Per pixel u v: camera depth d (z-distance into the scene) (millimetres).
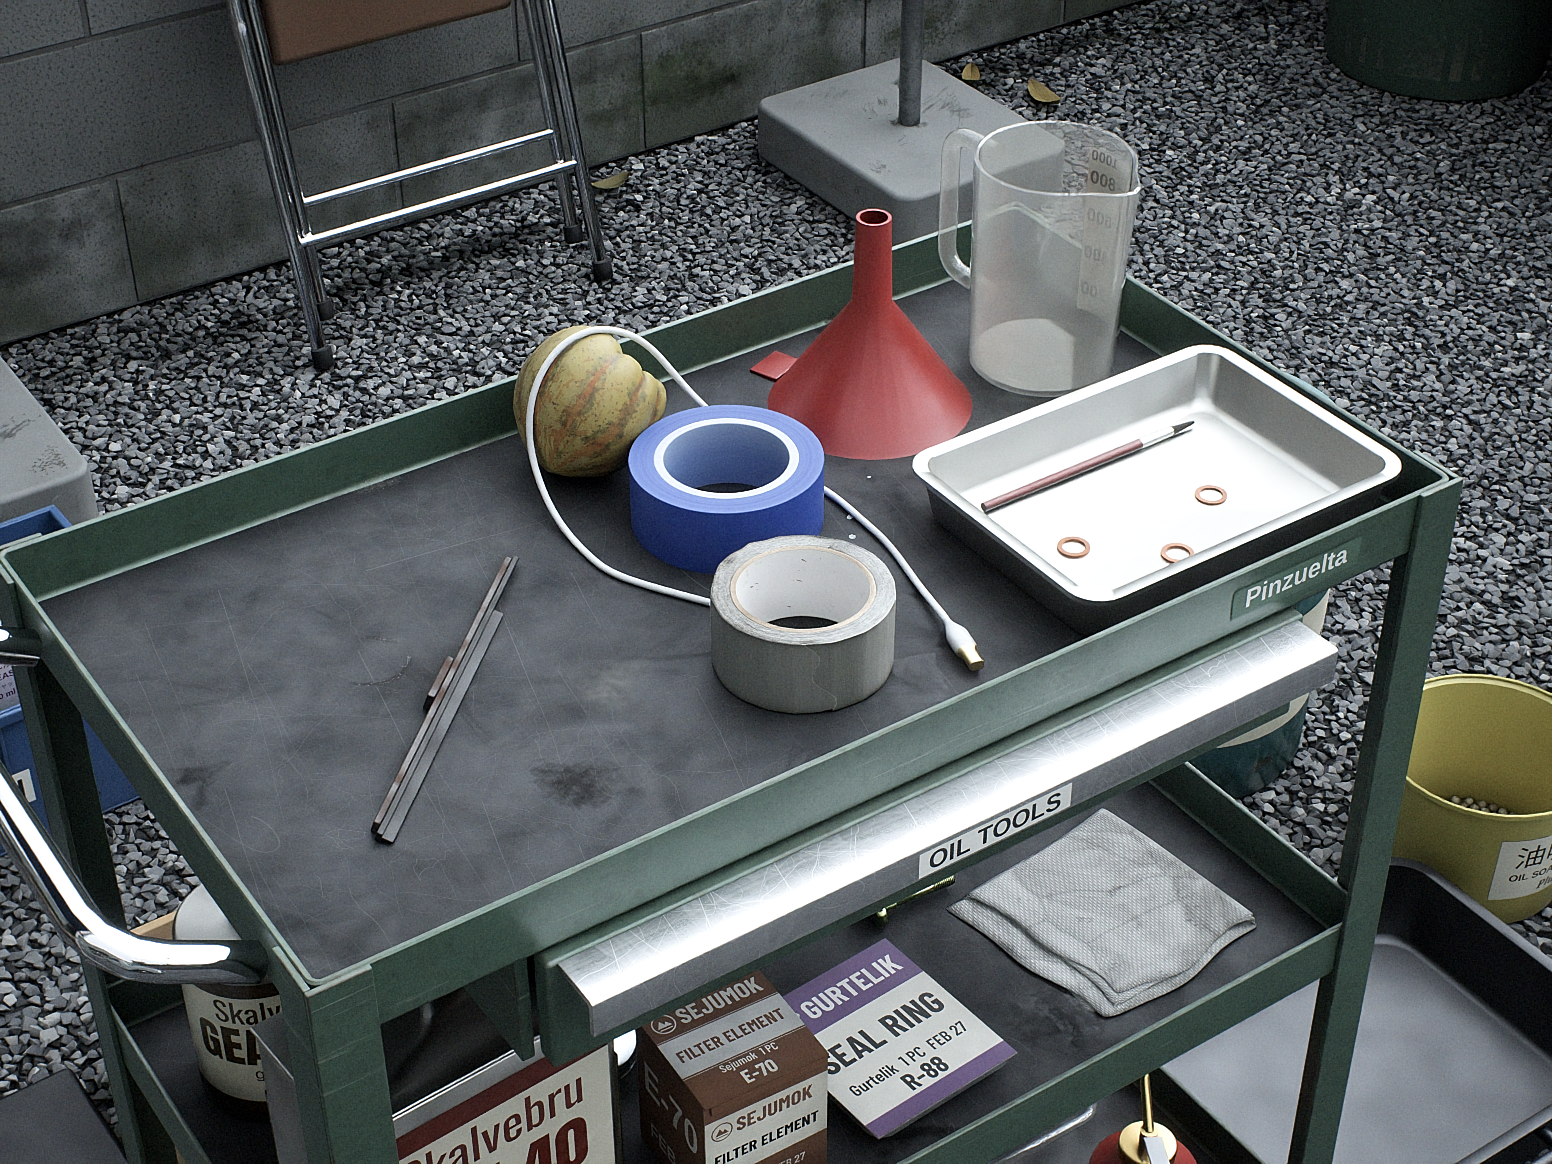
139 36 3183
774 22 3750
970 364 1682
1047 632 1445
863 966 1703
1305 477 1566
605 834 1308
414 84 3449
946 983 1712
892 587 1399
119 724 1321
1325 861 2499
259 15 3099
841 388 1594
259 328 3332
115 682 1412
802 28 3786
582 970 1242
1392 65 3857
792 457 1512
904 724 1319
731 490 1563
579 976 1239
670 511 1476
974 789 1350
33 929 2429
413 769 1341
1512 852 2344
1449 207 3593
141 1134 1749
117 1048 1647
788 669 1368
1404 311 3364
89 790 1572
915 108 3593
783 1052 1517
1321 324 3328
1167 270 3444
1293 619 1470
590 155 3680
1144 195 3630
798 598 1449
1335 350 3273
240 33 3086
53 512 2687
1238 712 1421
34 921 2429
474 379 3223
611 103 3654
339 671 1419
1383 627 1603
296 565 1501
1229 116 3827
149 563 1503
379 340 3305
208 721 1384
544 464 1548
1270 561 1435
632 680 1411
